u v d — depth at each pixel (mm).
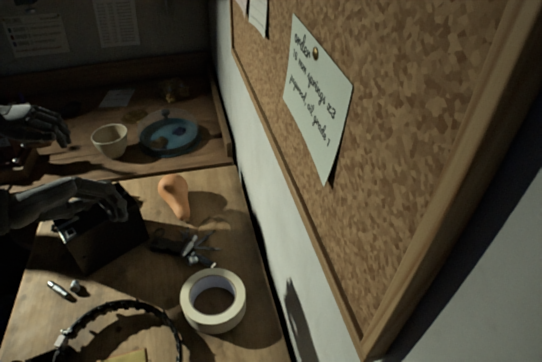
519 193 109
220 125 1044
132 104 1200
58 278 634
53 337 544
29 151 919
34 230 1123
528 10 80
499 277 122
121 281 637
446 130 126
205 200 810
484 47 101
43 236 713
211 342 553
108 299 606
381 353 221
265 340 558
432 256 144
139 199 809
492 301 127
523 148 106
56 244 698
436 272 155
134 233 678
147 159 959
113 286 628
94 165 936
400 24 142
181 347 516
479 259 132
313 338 417
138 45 1284
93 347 536
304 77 275
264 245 703
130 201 652
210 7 1154
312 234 303
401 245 169
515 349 117
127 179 911
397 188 167
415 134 146
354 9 179
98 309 554
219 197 819
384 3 151
